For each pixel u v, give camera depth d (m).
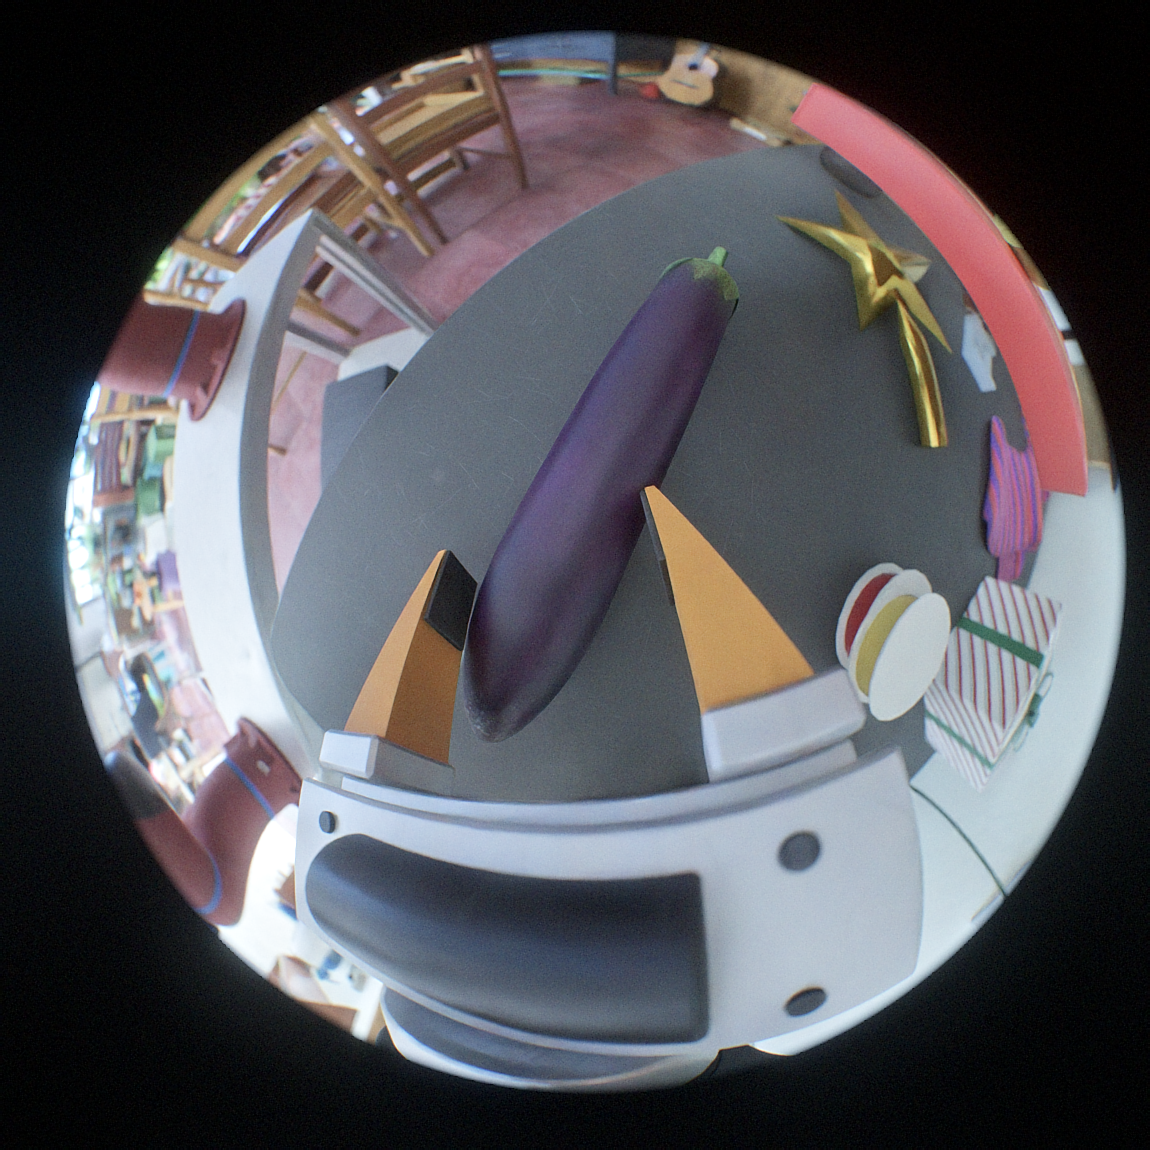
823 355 0.122
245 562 0.234
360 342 0.767
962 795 0.113
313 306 0.504
